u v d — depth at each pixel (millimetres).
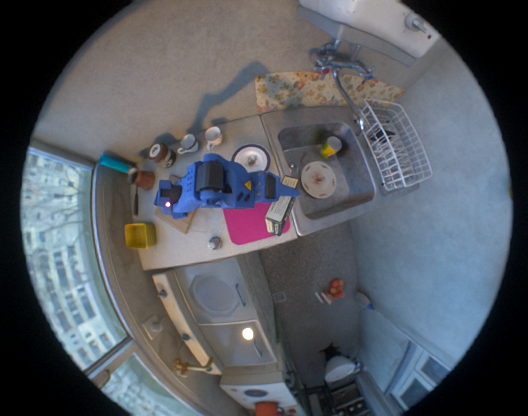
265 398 341
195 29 103
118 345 150
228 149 443
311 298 1217
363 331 1085
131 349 172
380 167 450
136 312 281
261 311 568
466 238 185
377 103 428
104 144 243
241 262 542
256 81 299
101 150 253
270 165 419
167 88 220
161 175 437
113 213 329
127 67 102
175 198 209
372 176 440
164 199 192
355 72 271
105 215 289
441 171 293
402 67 184
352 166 534
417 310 421
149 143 381
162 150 357
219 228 422
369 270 1025
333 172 596
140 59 106
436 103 189
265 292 870
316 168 606
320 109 462
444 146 241
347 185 609
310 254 1256
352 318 1184
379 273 878
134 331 229
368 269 1041
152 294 401
